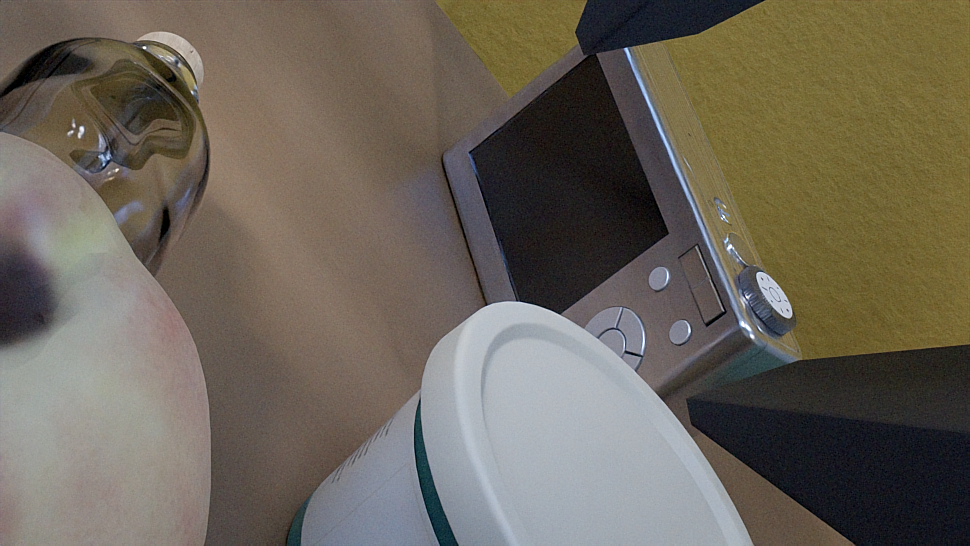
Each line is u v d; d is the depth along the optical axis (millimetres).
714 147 563
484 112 515
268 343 371
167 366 212
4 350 202
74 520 196
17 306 210
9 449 193
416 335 414
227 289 373
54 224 217
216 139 406
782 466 101
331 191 427
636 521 324
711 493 348
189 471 212
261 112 427
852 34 542
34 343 203
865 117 544
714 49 559
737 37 556
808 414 98
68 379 200
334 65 468
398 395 393
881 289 549
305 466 354
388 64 491
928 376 101
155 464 205
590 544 308
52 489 194
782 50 551
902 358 109
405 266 430
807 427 98
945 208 538
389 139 464
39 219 216
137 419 204
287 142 427
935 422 89
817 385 106
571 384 338
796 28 549
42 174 220
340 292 402
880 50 540
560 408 330
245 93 427
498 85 534
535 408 323
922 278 543
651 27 113
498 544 290
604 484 324
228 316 367
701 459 353
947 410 91
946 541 88
